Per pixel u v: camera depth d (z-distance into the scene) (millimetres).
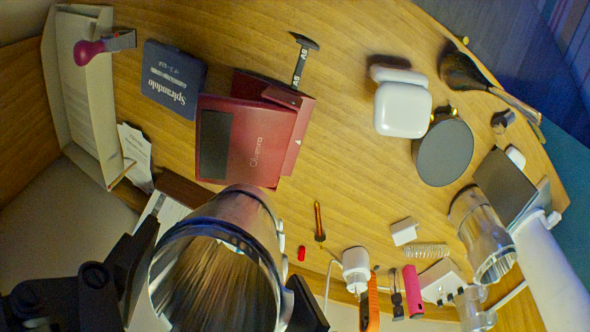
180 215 317
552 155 280
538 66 557
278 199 332
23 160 209
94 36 189
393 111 172
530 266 194
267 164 236
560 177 245
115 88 276
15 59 134
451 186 261
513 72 649
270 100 219
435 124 199
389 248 349
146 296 269
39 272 166
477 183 228
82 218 287
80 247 250
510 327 258
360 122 244
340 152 270
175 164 337
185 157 324
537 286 166
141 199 378
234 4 196
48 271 181
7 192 169
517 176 159
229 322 108
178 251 110
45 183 268
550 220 191
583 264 135
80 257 240
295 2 187
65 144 336
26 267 151
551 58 491
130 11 203
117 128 322
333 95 234
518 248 237
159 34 221
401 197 288
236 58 229
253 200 151
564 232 205
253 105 189
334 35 199
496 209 182
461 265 349
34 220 207
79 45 140
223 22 208
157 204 313
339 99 235
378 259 370
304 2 186
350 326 364
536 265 180
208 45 225
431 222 302
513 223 153
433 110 215
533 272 183
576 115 531
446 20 668
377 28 185
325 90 233
